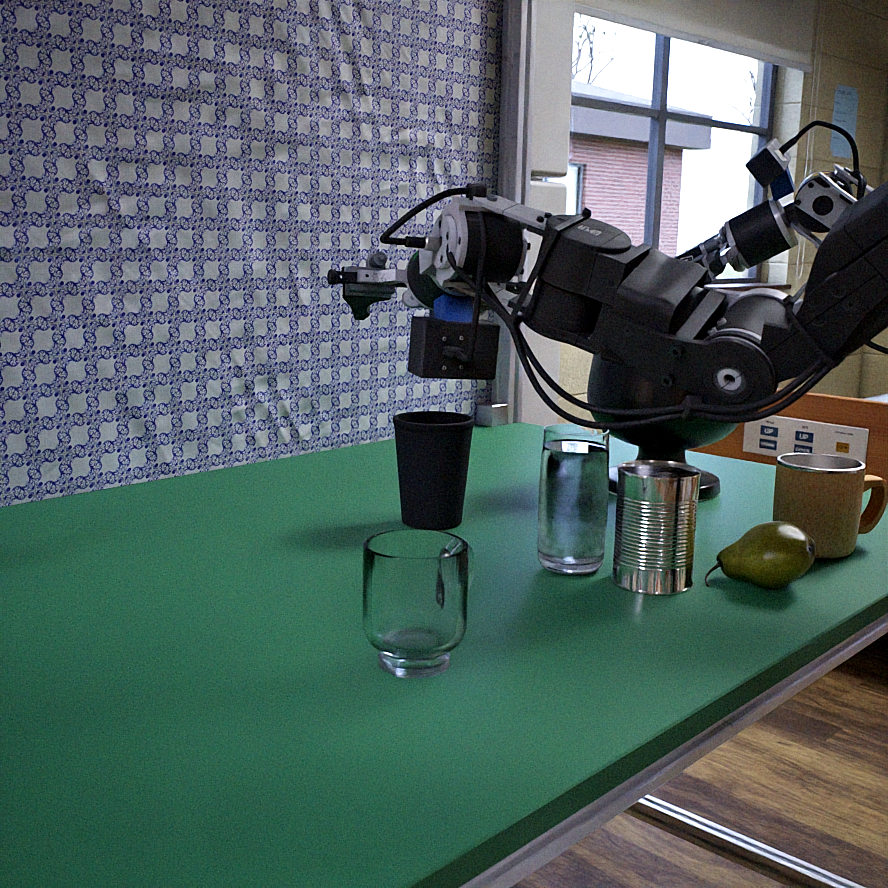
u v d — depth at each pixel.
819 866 1.932
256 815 0.588
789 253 4.198
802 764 2.308
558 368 2.073
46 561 1.023
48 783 0.617
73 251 1.234
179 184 1.323
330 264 1.523
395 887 0.526
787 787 2.209
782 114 4.138
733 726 0.803
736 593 0.974
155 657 0.800
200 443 1.405
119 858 0.545
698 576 1.021
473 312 0.791
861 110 4.442
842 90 4.296
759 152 1.032
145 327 1.319
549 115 1.939
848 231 0.630
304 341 1.509
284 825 0.578
